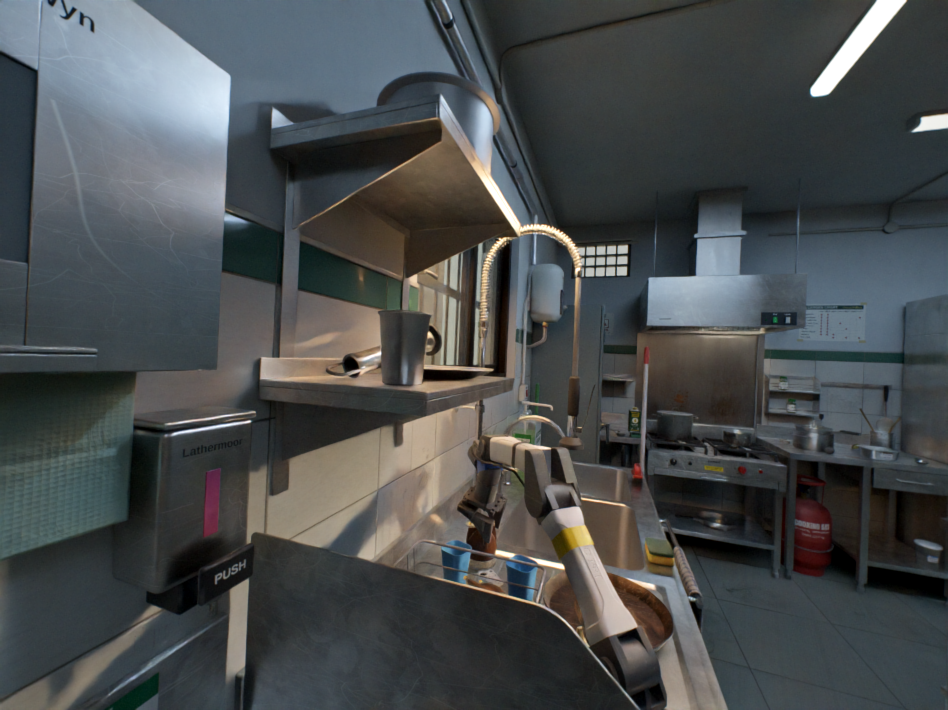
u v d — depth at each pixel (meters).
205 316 0.343
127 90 0.282
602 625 0.564
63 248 0.252
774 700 1.633
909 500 2.733
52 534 0.310
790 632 2.064
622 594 0.913
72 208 0.255
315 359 0.641
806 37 1.500
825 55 1.581
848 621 2.176
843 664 1.852
